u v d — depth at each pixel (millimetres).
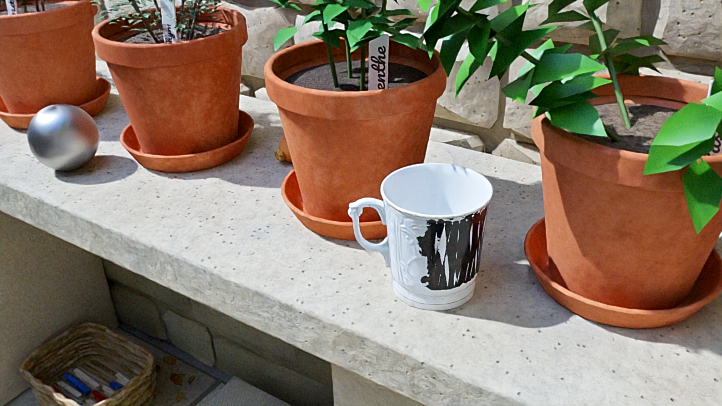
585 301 492
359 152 565
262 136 821
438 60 598
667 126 396
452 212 557
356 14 809
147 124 721
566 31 662
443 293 517
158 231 639
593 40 571
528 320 514
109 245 667
